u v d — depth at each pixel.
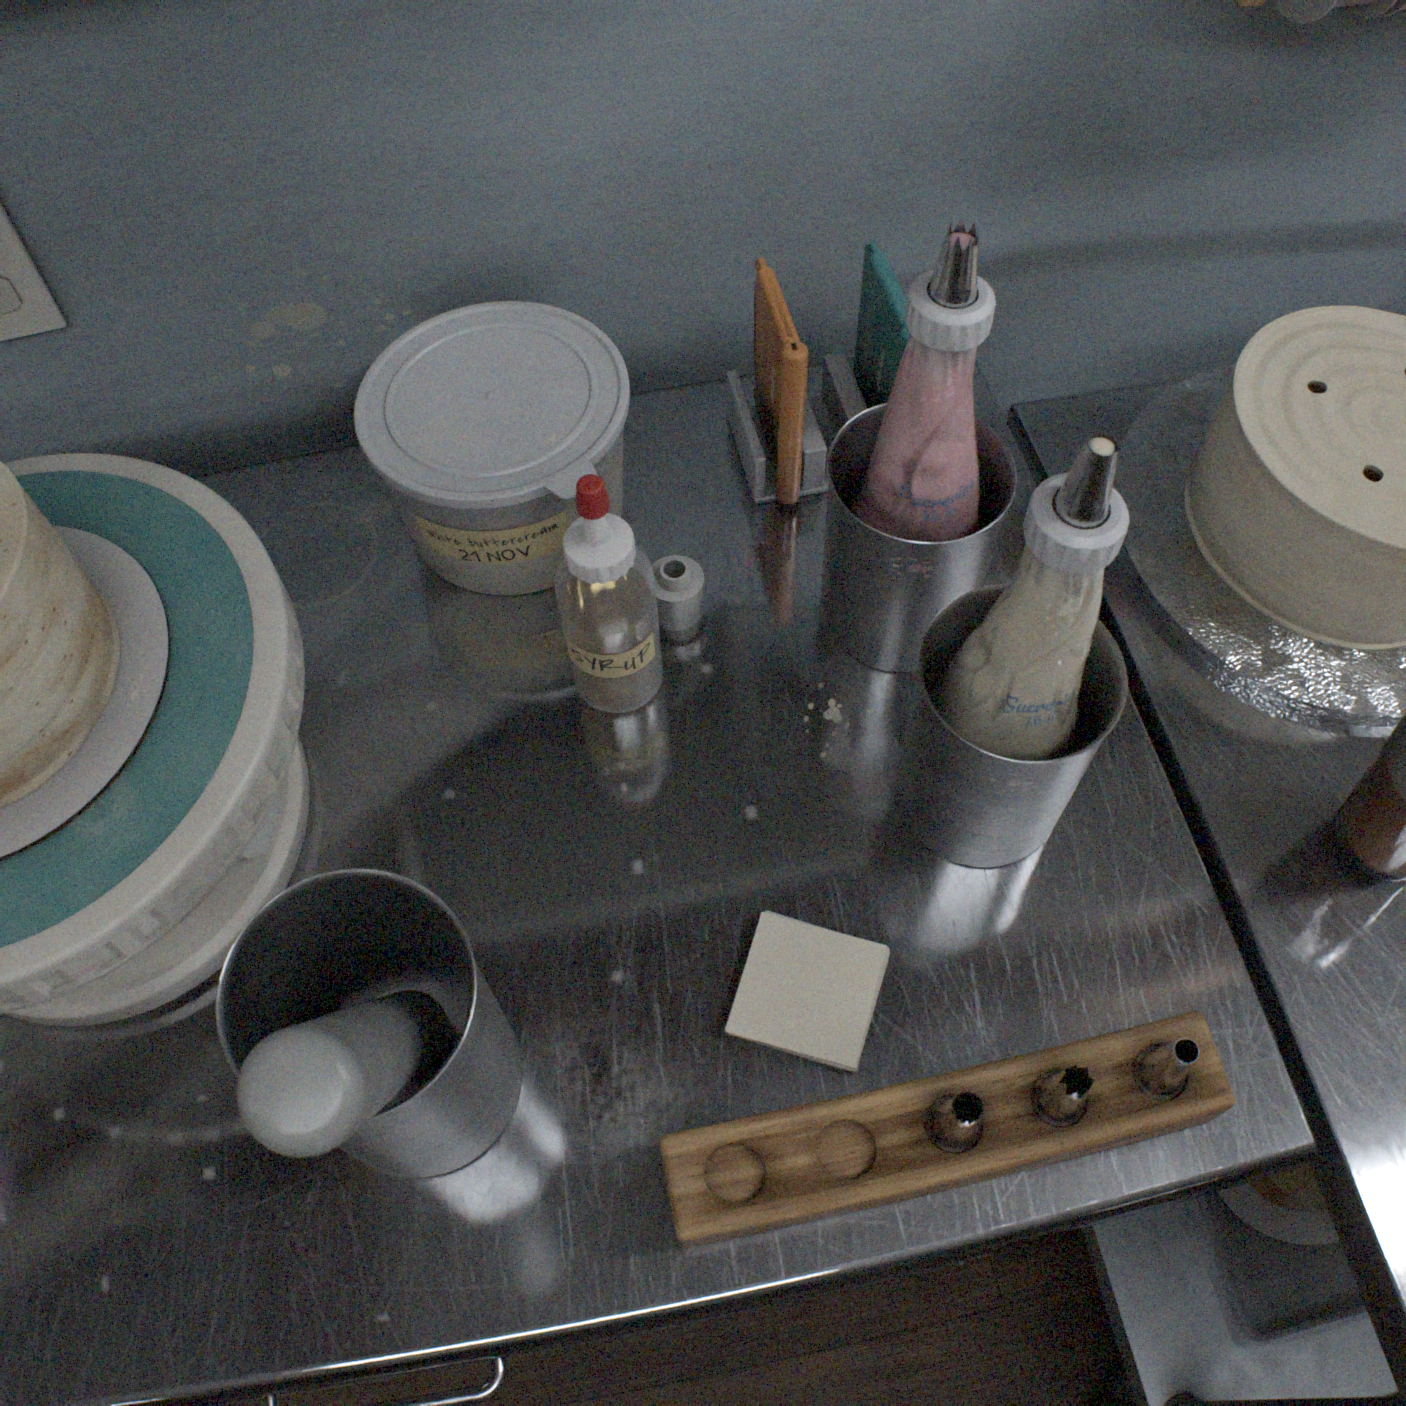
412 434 0.736
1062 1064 0.596
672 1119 0.630
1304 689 0.731
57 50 0.619
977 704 0.596
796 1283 0.585
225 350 0.819
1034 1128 0.580
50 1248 0.601
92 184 0.691
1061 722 0.602
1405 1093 0.614
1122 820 0.706
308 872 0.710
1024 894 0.685
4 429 0.831
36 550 0.518
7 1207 0.613
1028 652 0.557
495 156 0.736
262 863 0.686
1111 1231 1.151
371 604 0.808
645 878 0.701
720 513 0.836
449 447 0.729
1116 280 0.922
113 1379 0.568
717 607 0.796
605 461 0.746
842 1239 0.594
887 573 0.681
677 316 0.876
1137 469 0.827
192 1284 0.592
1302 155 0.843
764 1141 0.584
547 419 0.737
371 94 0.684
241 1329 0.580
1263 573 0.741
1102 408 0.874
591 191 0.772
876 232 0.843
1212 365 1.026
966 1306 1.386
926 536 0.669
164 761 0.566
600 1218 0.605
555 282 0.829
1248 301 0.966
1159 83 0.773
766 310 0.768
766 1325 1.387
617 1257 0.594
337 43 0.653
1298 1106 0.615
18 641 0.509
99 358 0.800
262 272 0.772
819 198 0.810
